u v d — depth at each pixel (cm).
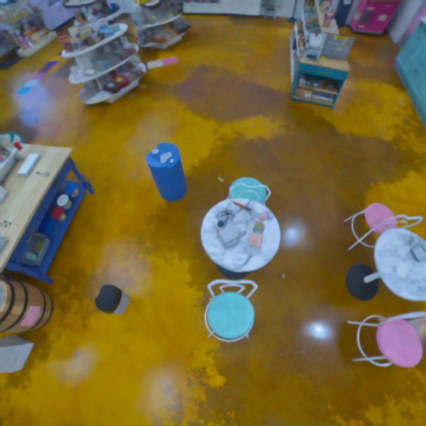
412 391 171.4
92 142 341.2
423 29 374.3
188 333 208.1
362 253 238.3
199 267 240.2
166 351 200.0
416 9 459.6
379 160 305.5
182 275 236.6
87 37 299.8
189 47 497.3
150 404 176.3
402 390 171.9
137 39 491.9
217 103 373.5
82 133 354.5
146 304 222.6
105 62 333.3
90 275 238.0
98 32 303.8
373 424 162.0
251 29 553.4
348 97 384.5
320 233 253.1
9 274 238.6
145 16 431.3
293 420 166.1
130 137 340.7
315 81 339.8
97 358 195.9
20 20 511.6
